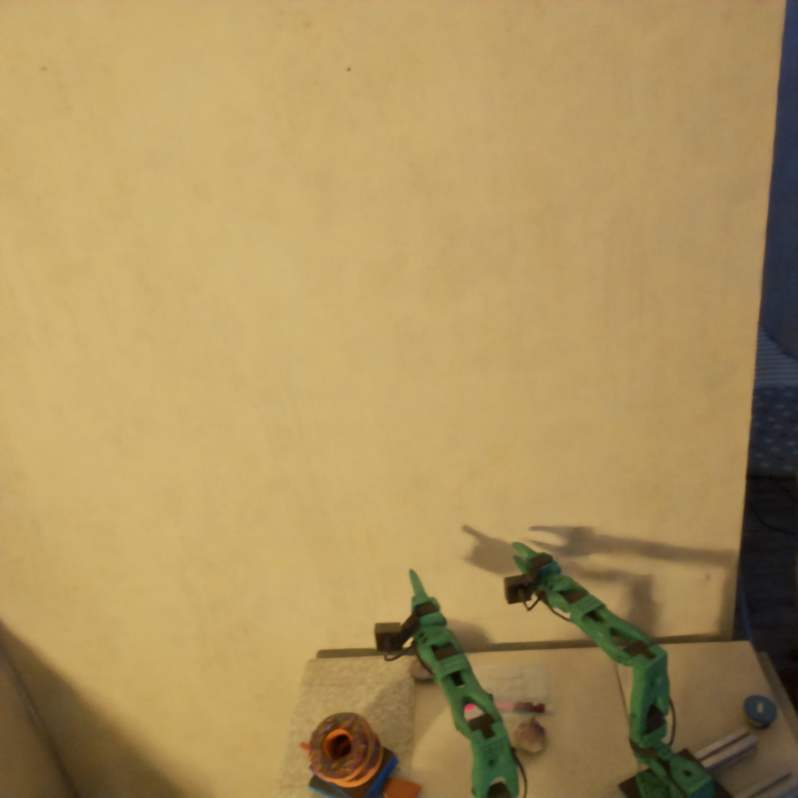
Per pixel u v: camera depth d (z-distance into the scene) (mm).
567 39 996
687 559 1385
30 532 1495
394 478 1356
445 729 1342
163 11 1023
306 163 1103
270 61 1041
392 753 1244
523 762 1259
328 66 1038
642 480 1312
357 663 1512
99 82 1074
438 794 1230
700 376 1209
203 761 1794
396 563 1450
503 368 1233
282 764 1323
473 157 1078
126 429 1356
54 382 1322
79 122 1104
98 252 1198
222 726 1727
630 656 1082
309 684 1478
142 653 1634
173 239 1177
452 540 1412
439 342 1221
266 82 1055
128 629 1602
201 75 1058
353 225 1141
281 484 1385
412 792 1227
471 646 1538
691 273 1131
